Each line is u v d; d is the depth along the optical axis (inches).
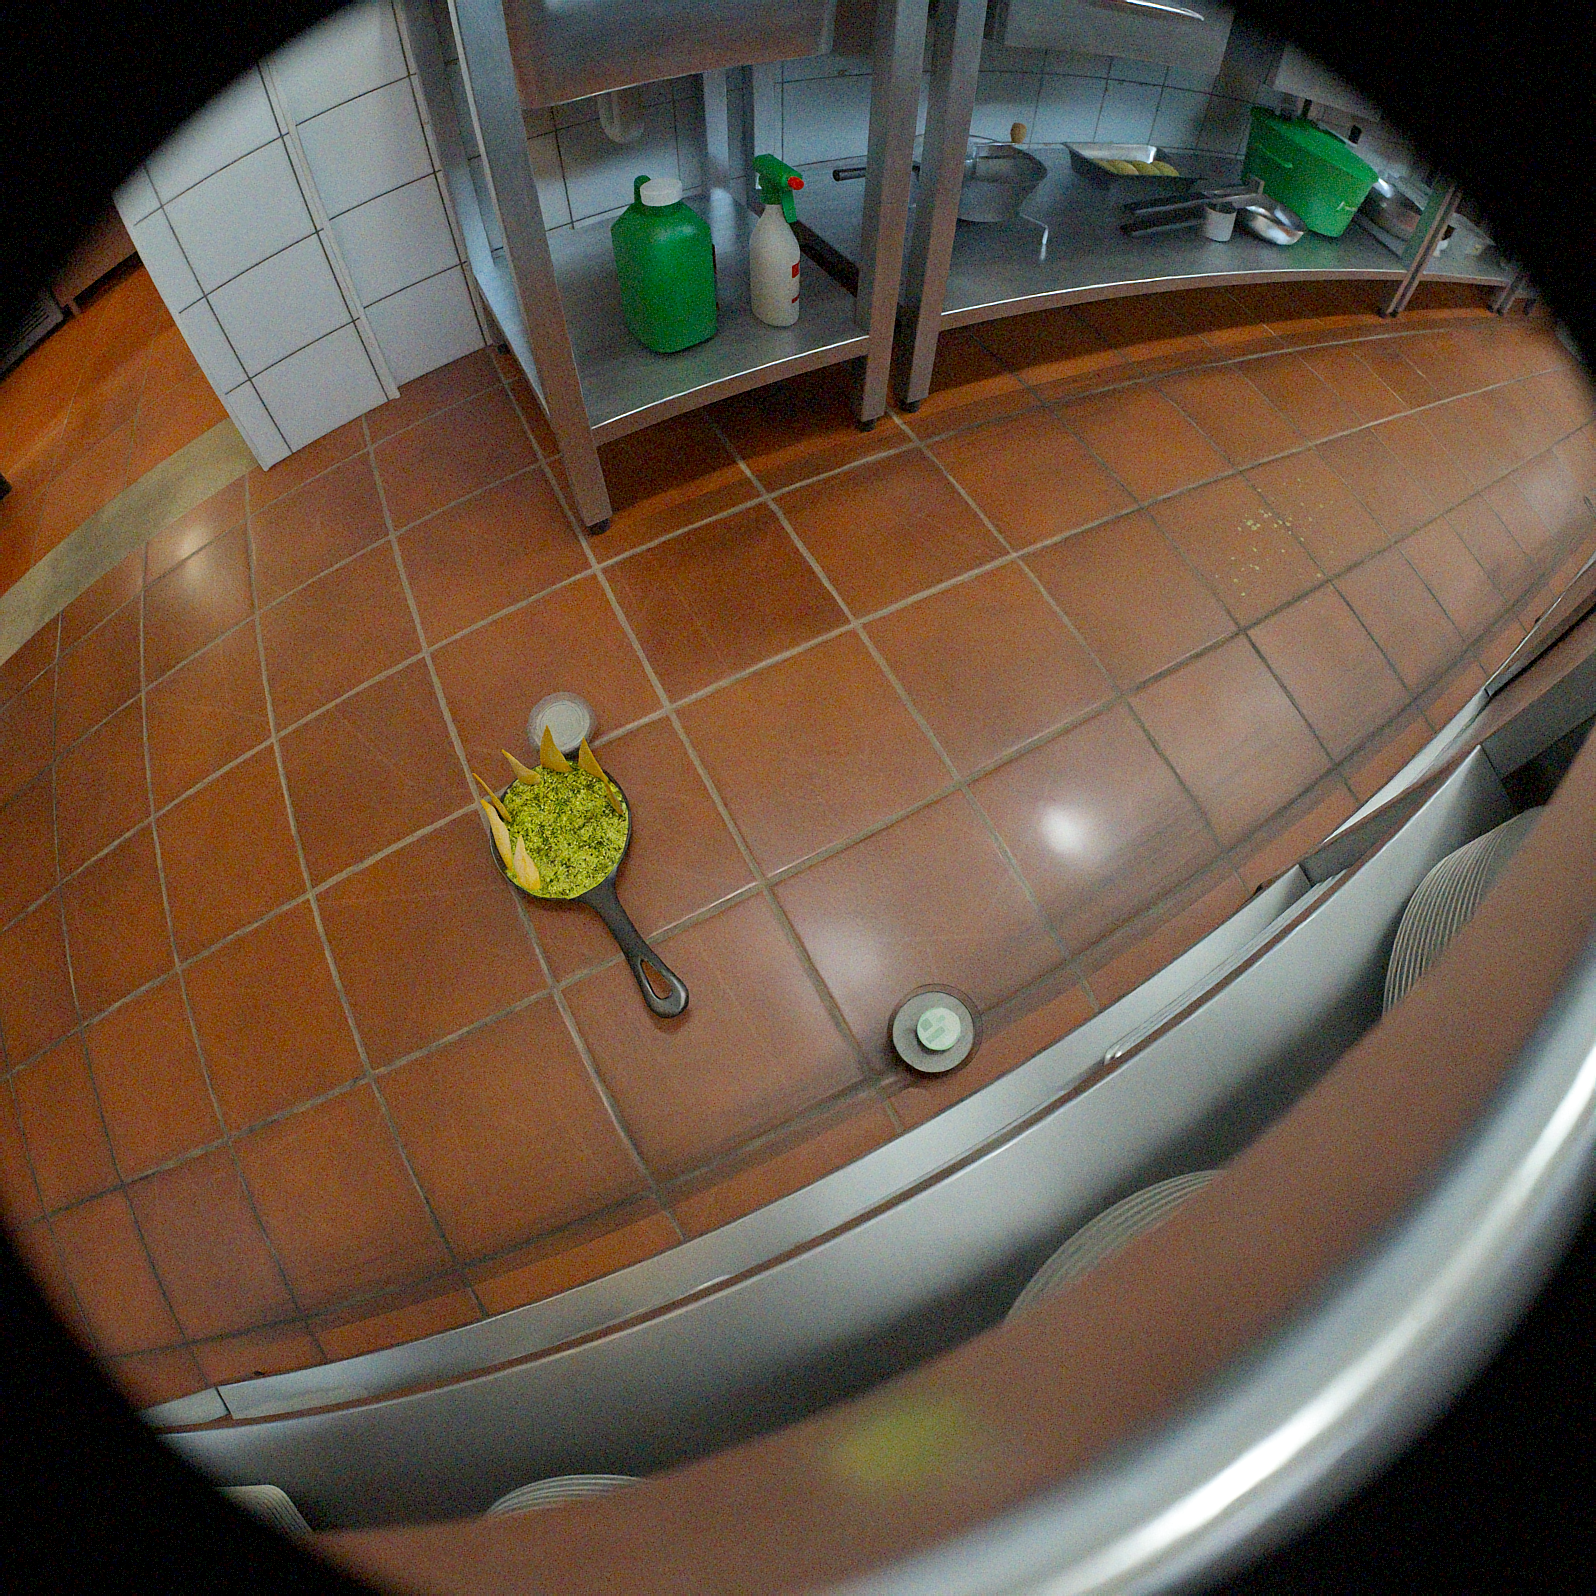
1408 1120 2.84
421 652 40.36
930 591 41.66
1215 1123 15.61
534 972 34.40
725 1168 31.42
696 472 44.70
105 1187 28.54
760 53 22.60
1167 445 46.69
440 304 44.73
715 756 38.18
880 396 43.31
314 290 37.01
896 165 28.46
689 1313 14.28
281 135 25.86
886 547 42.69
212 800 37.20
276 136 25.71
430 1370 23.31
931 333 40.64
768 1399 13.53
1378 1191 2.48
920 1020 31.51
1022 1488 2.00
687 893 35.80
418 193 35.97
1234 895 35.69
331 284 37.41
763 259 34.73
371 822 36.86
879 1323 14.22
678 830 36.86
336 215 33.96
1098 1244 12.53
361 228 35.92
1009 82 44.20
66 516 47.05
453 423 46.99
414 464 45.68
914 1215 15.12
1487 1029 2.92
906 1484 2.41
